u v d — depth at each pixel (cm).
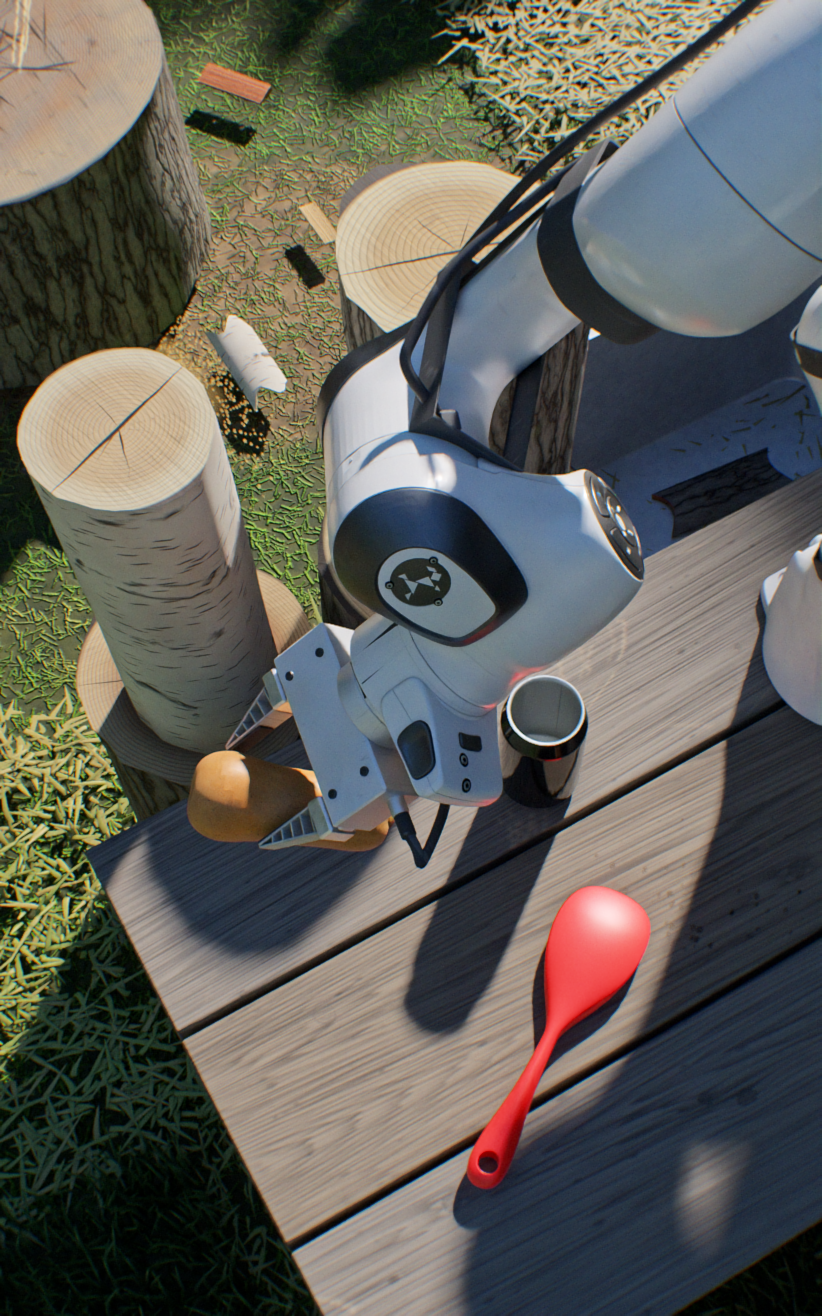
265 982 122.9
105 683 153.4
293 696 102.0
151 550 119.0
